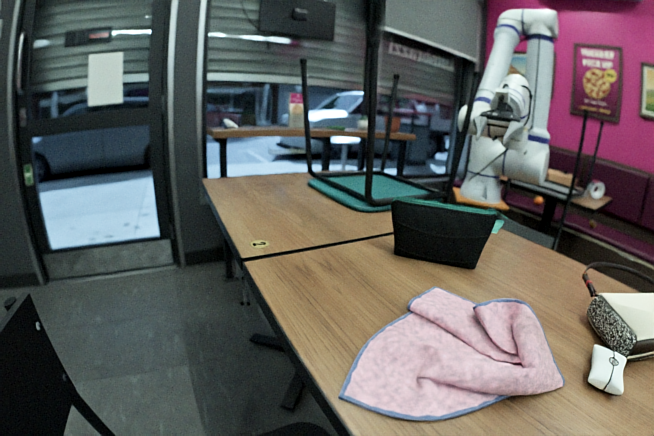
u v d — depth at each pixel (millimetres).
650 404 178
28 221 1278
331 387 286
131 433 747
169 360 1118
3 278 1230
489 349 321
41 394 211
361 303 435
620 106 1576
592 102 1791
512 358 296
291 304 424
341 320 396
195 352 1190
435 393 268
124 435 729
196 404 935
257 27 1641
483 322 340
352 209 859
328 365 317
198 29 1467
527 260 586
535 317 320
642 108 1392
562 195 1231
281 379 1108
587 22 1615
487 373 260
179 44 1448
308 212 812
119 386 924
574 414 215
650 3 1003
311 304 427
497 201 1211
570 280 497
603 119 1741
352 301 439
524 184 1407
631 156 1569
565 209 1204
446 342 348
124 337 1189
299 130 1653
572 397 238
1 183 1121
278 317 393
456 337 357
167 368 1075
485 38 2577
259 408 962
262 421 909
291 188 1042
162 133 1591
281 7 1695
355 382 289
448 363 281
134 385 950
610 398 217
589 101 1813
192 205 1799
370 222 766
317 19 1834
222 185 1036
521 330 306
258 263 531
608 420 189
